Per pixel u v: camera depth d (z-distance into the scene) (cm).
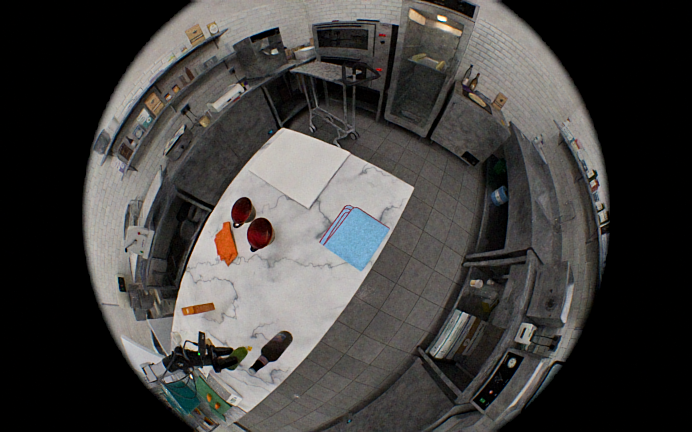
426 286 122.6
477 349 70.7
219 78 86.0
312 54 125.4
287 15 66.4
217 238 49.5
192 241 121.9
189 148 79.9
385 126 185.9
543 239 53.7
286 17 69.2
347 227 50.6
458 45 40.9
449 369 67.4
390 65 102.9
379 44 78.6
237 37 55.4
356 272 46.9
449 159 167.6
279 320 41.6
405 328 110.5
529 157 69.8
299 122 194.6
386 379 89.9
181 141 69.7
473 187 154.0
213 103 87.0
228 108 92.3
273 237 46.4
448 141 149.8
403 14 36.8
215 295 43.3
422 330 108.0
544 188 59.3
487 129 94.4
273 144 63.6
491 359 27.7
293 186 55.5
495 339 59.6
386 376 91.6
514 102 65.8
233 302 42.9
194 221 129.7
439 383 45.4
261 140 161.1
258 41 62.9
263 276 46.7
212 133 92.7
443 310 112.8
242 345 36.6
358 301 121.9
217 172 122.6
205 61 51.4
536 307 24.7
